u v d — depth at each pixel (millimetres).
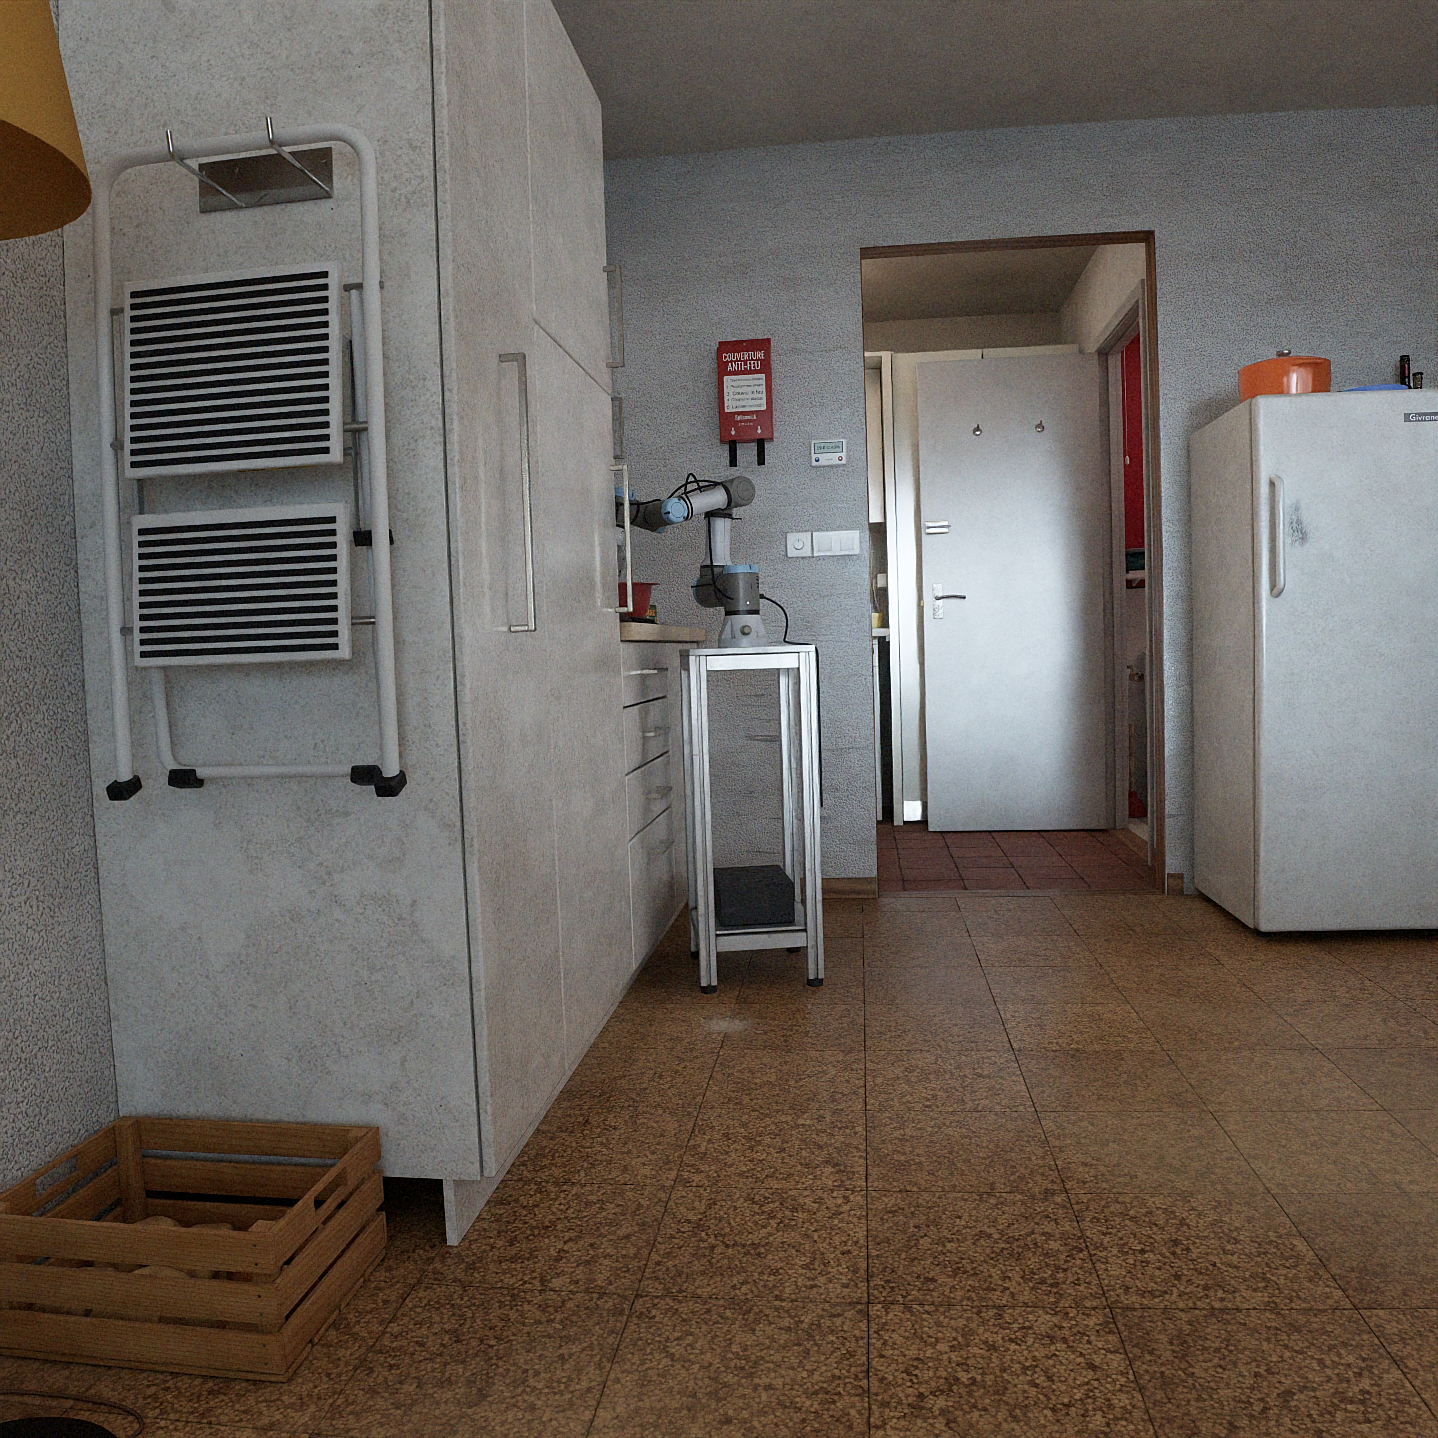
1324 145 3336
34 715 1478
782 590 3636
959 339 5533
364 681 1524
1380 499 2803
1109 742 4770
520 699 1741
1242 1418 1142
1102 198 3430
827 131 3452
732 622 2794
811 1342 1318
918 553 5057
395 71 1463
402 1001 1549
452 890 1529
